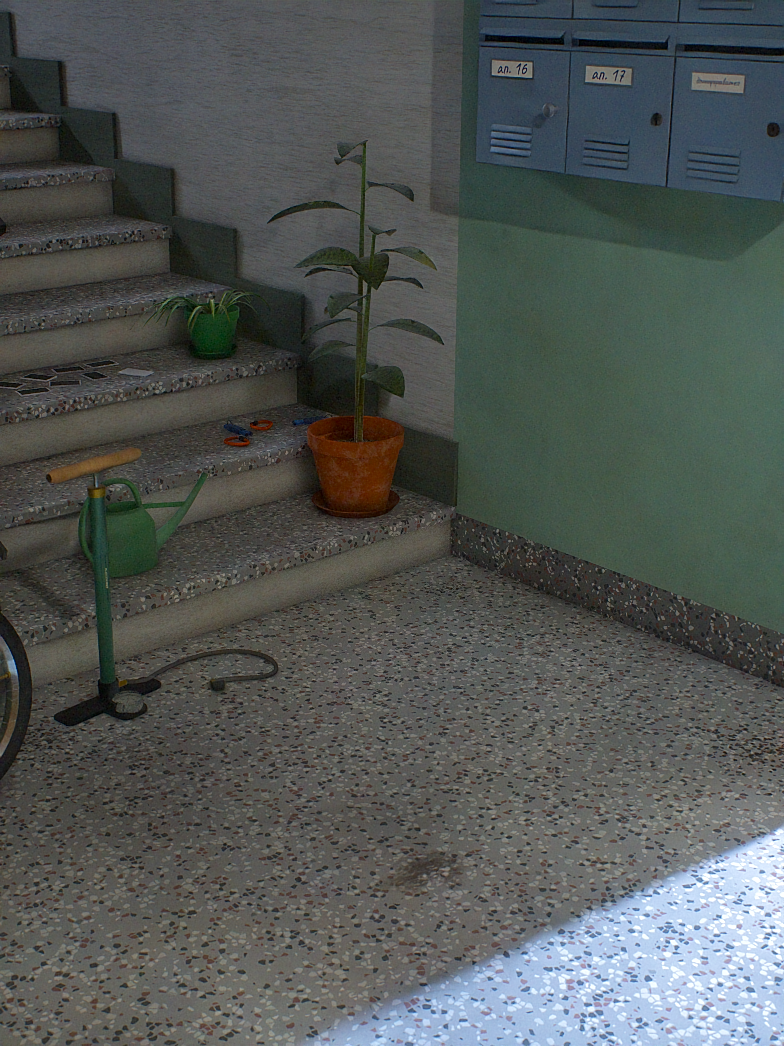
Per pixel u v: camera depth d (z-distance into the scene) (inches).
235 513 148.21
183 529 143.79
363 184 143.40
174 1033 83.46
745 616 126.47
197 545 139.77
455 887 97.13
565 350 135.24
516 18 124.65
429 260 135.29
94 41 182.41
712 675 127.17
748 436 122.15
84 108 187.50
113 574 131.91
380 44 144.63
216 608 134.67
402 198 147.09
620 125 118.96
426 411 151.37
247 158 164.51
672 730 117.76
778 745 115.60
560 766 112.21
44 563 135.15
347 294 138.29
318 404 163.73
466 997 86.63
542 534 142.69
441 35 138.24
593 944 91.51
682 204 122.01
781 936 92.44
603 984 87.86
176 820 104.55
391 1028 84.01
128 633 128.87
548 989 87.38
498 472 145.39
